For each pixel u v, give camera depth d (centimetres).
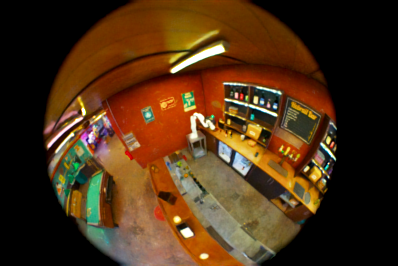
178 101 248.5
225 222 74.9
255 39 19.6
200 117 208.6
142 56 43.2
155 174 144.8
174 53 55.7
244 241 33.7
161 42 31.8
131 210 148.5
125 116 185.4
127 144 214.1
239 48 44.9
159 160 173.4
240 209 127.9
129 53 29.3
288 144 93.6
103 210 81.7
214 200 111.6
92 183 135.3
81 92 23.2
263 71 86.9
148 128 237.2
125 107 175.7
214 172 235.9
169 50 49.2
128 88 158.3
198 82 249.2
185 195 108.6
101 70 25.7
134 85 163.4
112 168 298.5
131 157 243.7
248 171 162.5
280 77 63.5
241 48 43.7
